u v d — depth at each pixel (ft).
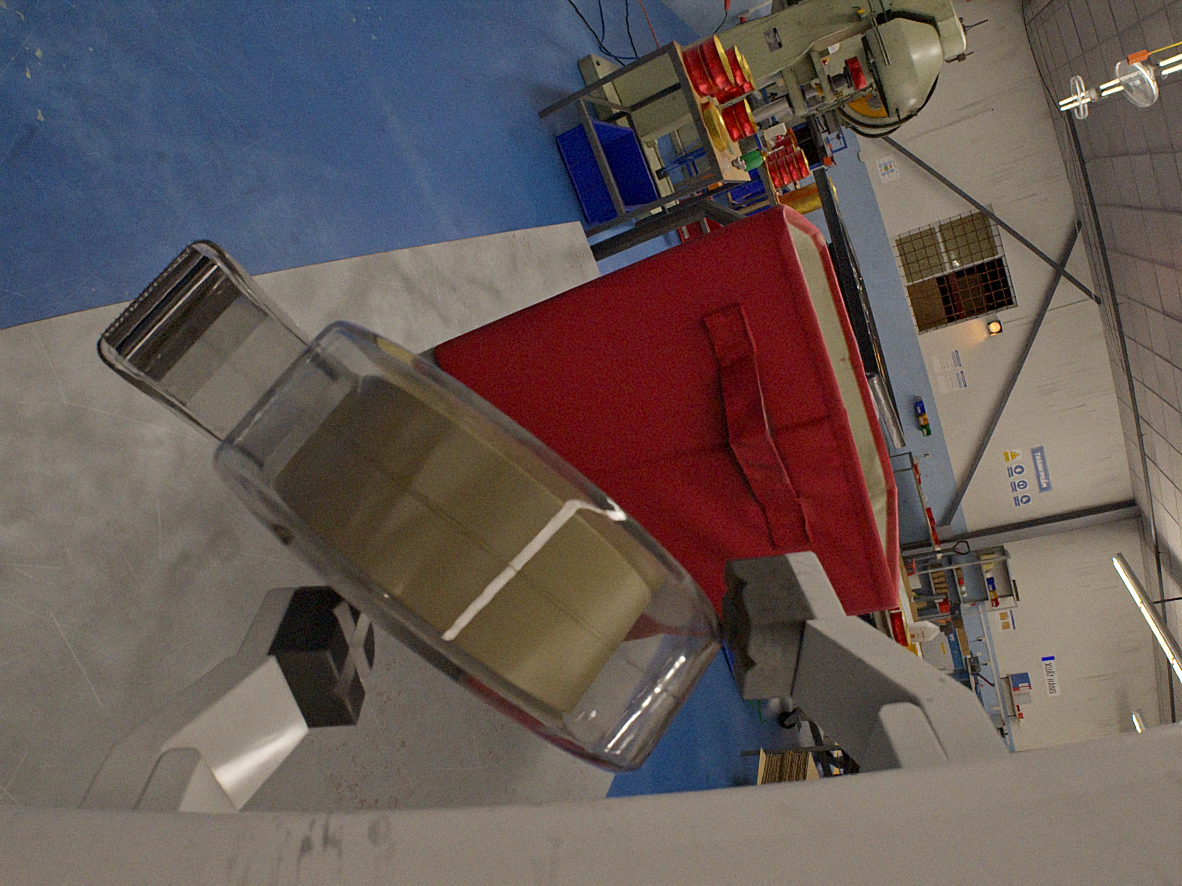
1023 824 0.195
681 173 15.779
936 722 0.259
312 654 0.318
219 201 4.314
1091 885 0.177
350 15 6.022
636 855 0.199
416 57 6.869
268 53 4.985
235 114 4.579
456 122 7.275
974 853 0.190
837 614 0.320
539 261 2.390
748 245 1.328
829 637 0.307
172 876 0.195
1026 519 34.706
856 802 0.210
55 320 0.940
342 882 0.194
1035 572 35.469
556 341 1.558
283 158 4.908
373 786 1.246
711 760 9.054
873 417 2.136
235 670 0.307
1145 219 21.278
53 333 0.934
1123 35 18.036
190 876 0.195
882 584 1.367
